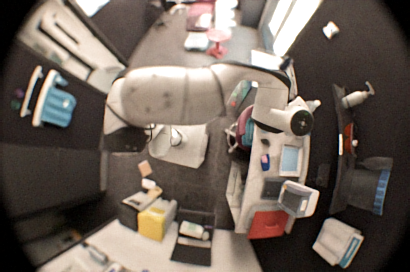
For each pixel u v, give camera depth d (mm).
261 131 705
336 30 243
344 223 206
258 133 725
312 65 585
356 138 272
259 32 1864
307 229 420
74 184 818
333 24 245
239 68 182
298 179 675
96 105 1331
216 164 1579
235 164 1428
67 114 759
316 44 479
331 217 299
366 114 210
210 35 1429
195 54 1847
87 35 700
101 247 445
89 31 669
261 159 700
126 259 476
